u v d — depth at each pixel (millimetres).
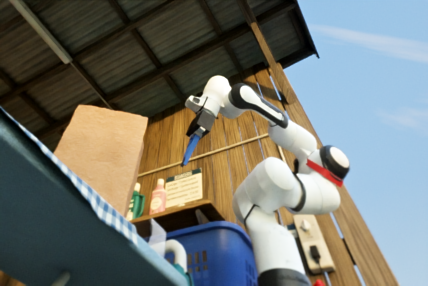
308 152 954
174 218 1465
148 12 2298
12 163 432
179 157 1991
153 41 2517
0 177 452
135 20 2302
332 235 1173
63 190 462
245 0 2059
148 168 2057
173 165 1940
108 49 2520
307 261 1111
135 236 539
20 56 2479
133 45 2517
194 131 908
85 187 479
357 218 1178
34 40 2433
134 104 2778
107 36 2344
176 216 1455
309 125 1660
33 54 2475
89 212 489
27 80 2595
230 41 2555
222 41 2371
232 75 2710
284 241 616
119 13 2331
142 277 595
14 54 2475
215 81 1030
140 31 2468
